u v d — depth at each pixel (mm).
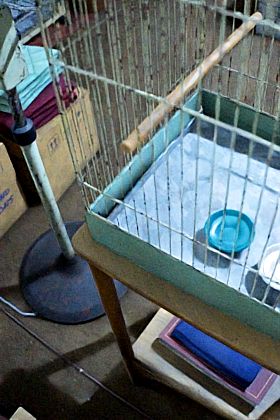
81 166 1542
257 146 655
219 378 882
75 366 1136
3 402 1075
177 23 2142
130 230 569
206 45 2013
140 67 1910
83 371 1129
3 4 622
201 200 596
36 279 1260
